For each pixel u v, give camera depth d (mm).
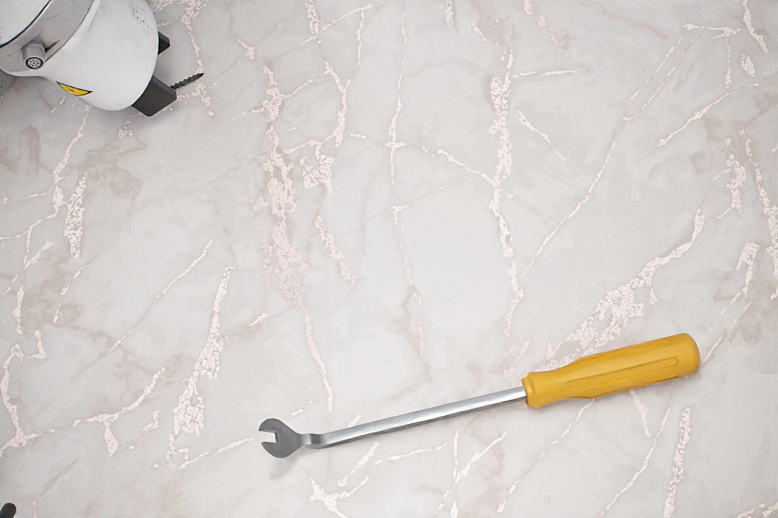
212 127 751
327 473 678
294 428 686
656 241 725
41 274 718
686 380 696
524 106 756
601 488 674
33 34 654
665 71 764
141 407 690
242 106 756
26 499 673
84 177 739
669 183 738
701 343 703
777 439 684
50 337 705
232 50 770
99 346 703
